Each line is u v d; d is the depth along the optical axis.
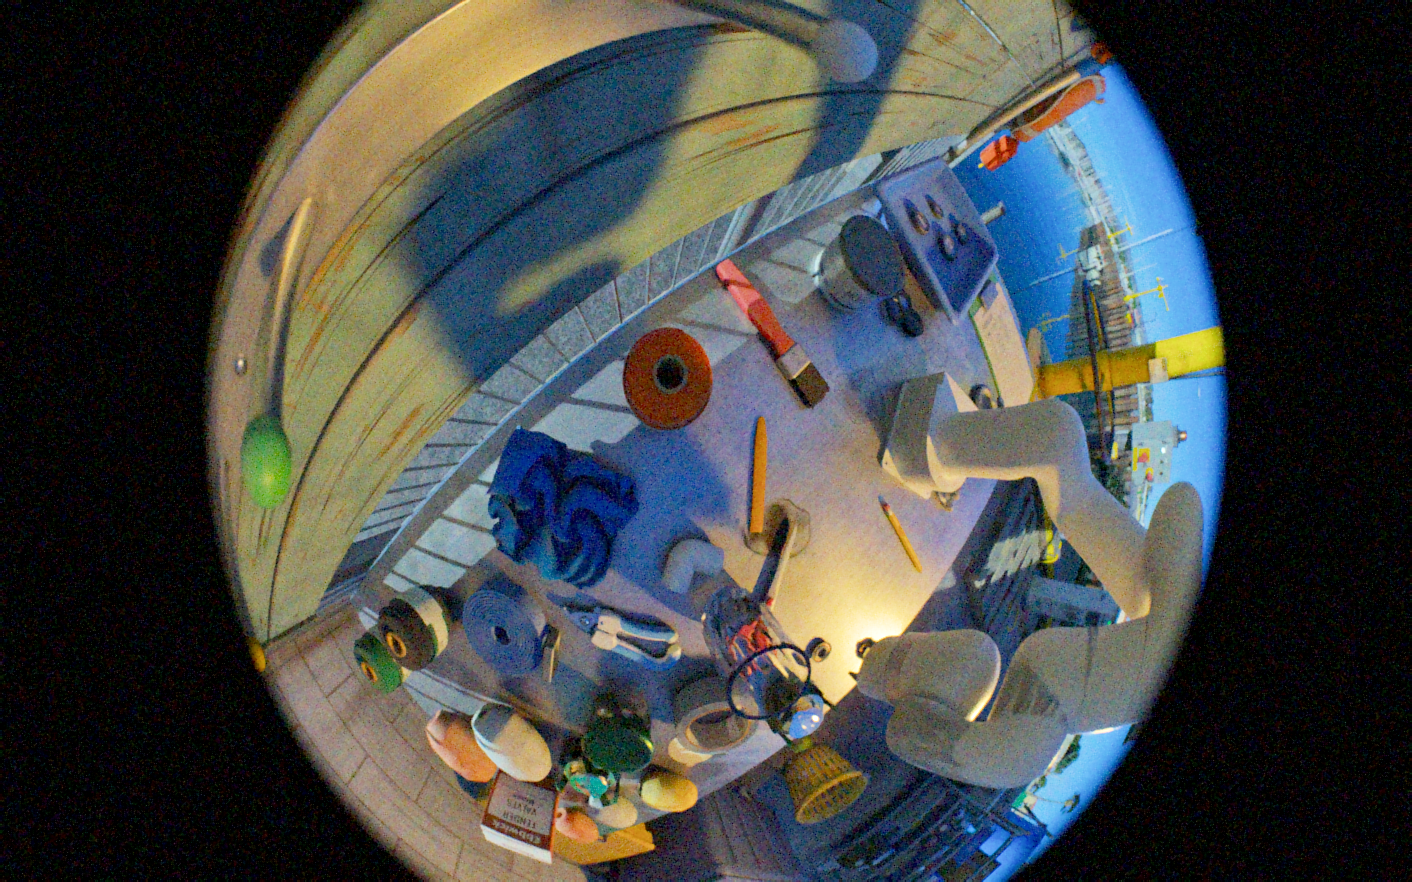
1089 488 0.179
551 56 0.062
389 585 0.255
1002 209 1.133
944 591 1.544
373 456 0.161
